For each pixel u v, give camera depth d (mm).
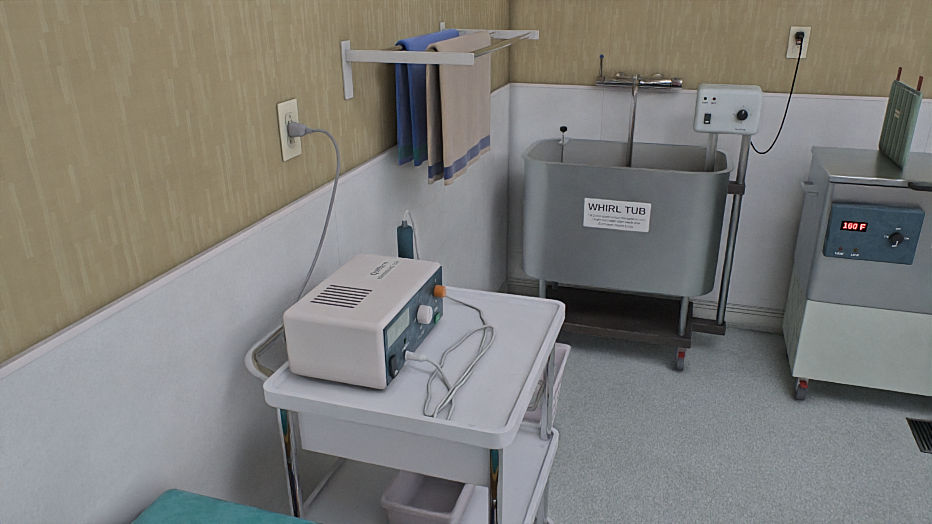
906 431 2414
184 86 1118
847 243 2263
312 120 1506
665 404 2575
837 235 2263
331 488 1474
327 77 1547
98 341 997
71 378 958
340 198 1652
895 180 2191
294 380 1251
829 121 2713
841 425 2449
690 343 2722
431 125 1731
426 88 1687
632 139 2818
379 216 1876
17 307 876
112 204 1004
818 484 2168
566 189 2612
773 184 2861
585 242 2667
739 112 2444
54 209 912
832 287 2373
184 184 1143
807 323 2450
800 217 2877
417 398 1196
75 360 961
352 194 1709
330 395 1206
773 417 2495
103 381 1014
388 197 1919
